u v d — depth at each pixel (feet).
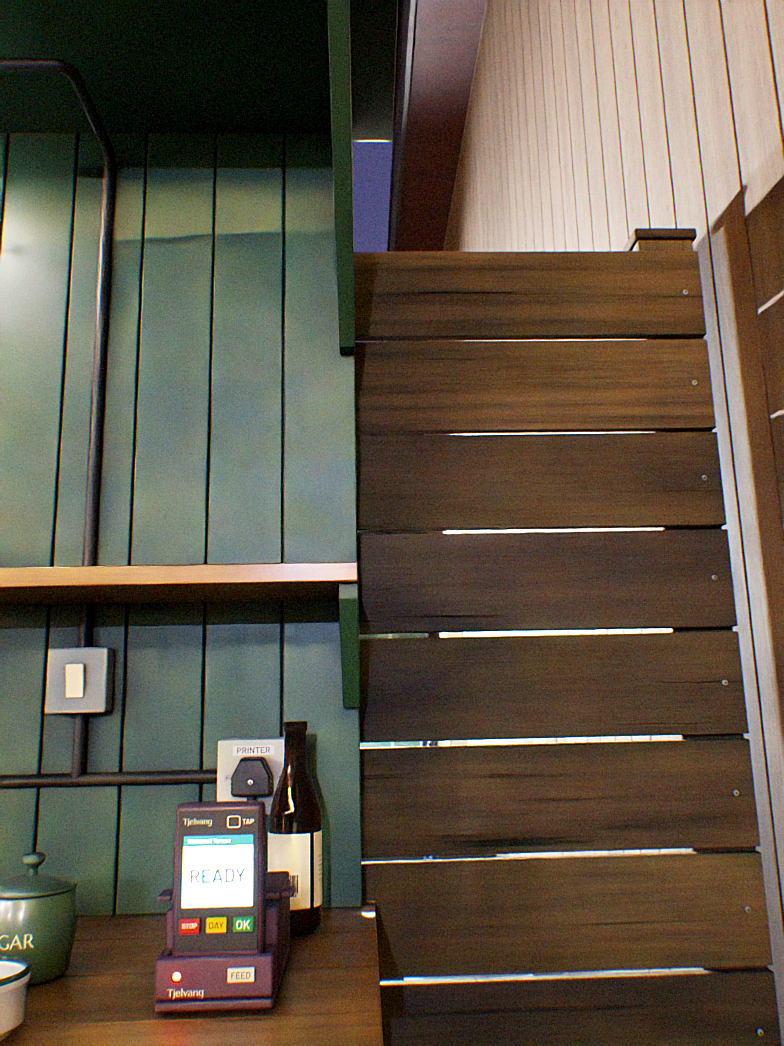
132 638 3.628
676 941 3.753
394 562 4.059
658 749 3.922
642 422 4.251
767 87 3.869
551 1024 3.667
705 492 4.185
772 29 3.815
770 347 3.877
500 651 3.989
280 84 3.871
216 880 2.360
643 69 5.524
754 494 4.056
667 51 5.096
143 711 3.567
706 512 4.164
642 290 4.399
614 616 4.041
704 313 4.610
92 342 3.899
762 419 3.964
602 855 3.845
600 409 4.258
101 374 3.819
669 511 4.159
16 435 3.796
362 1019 2.211
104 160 4.036
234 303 3.961
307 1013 2.263
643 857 3.822
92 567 3.137
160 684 3.592
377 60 3.760
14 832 3.452
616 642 4.016
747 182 4.080
